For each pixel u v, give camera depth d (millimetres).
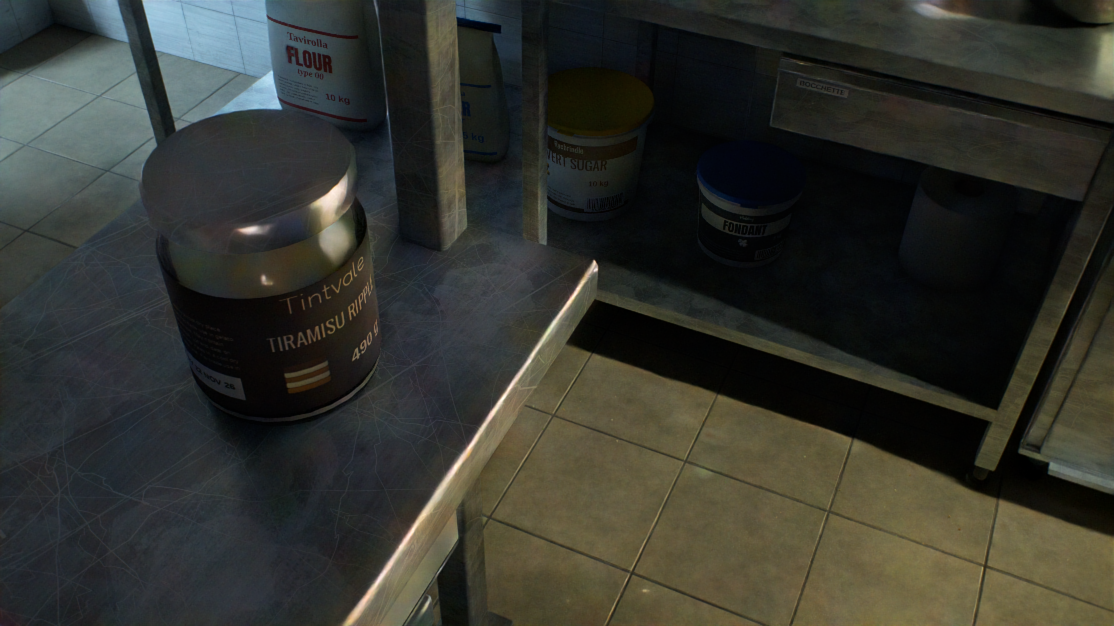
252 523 457
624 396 2345
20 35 3497
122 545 448
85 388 515
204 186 435
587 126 2276
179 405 508
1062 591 1985
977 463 2122
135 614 424
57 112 3189
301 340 461
